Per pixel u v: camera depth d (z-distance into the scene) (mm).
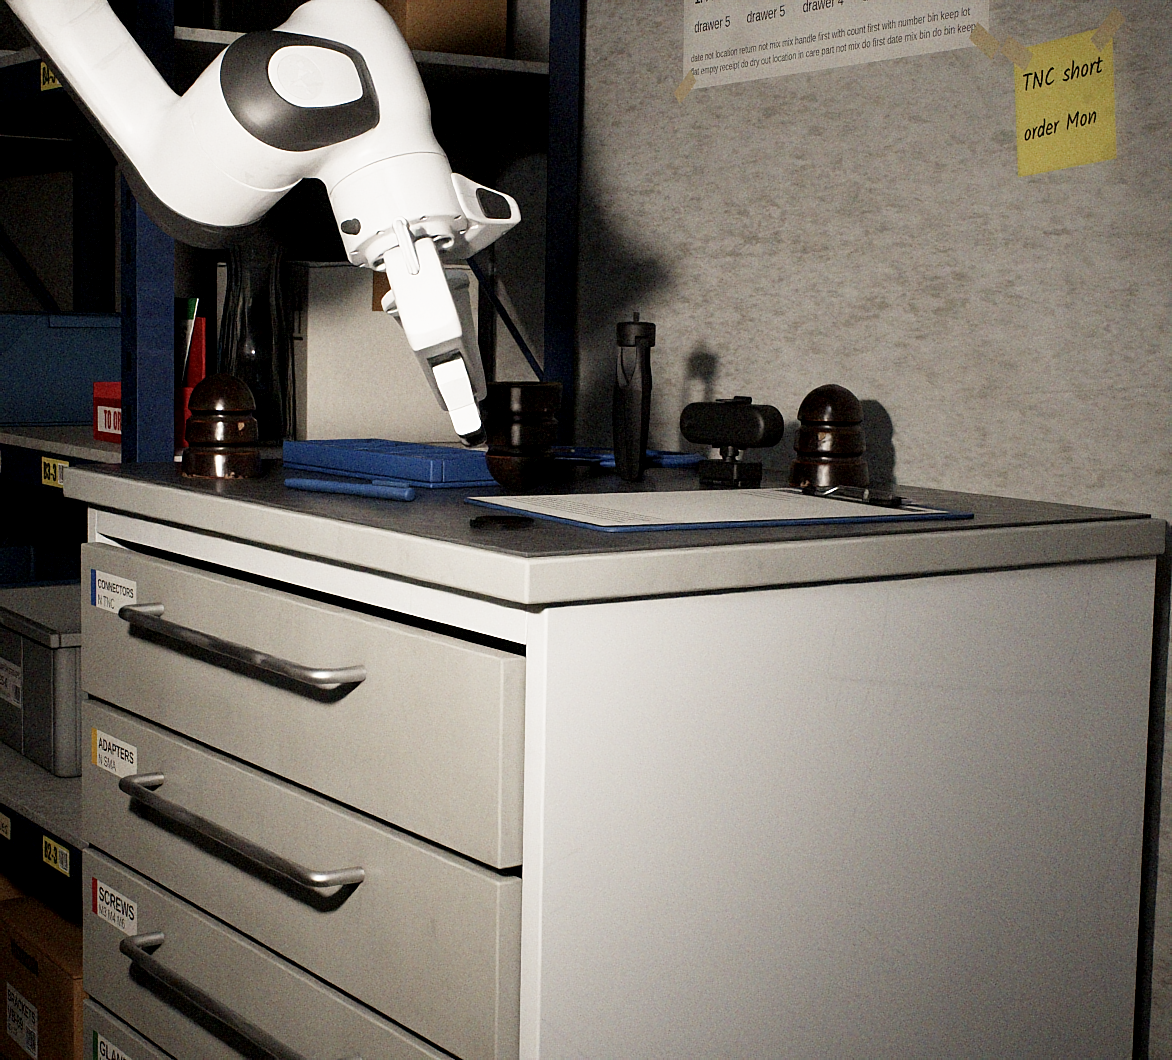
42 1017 2460
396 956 1420
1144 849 1670
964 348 1810
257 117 1359
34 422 2387
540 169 2334
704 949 1381
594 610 1303
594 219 2253
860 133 1906
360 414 2197
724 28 2050
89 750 1863
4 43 3703
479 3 2247
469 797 1334
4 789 2343
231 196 1417
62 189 3507
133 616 1665
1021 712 1534
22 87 2175
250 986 1611
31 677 2465
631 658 1323
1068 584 1550
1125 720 1602
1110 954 1618
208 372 2713
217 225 1450
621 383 1800
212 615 1639
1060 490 1727
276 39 1375
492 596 1331
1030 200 1741
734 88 2050
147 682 1750
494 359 2429
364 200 1419
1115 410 1676
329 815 1492
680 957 1369
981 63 1779
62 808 2262
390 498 1591
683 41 2113
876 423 1905
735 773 1381
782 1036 1428
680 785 1356
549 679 1288
